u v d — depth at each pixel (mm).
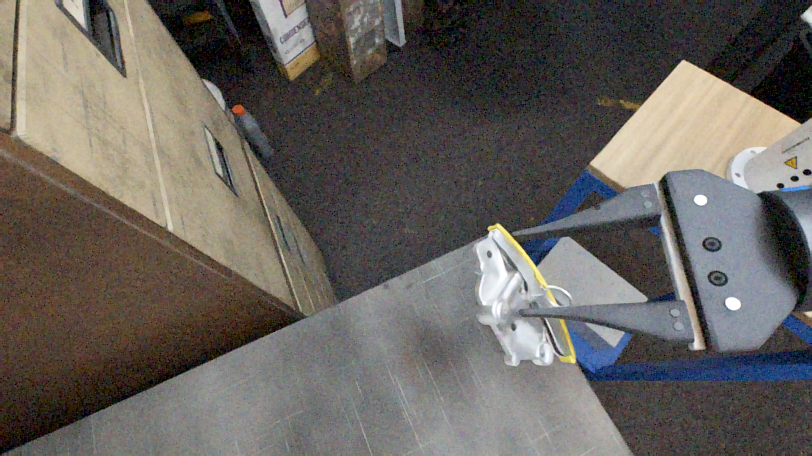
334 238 1345
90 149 208
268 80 1684
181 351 443
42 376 336
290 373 394
